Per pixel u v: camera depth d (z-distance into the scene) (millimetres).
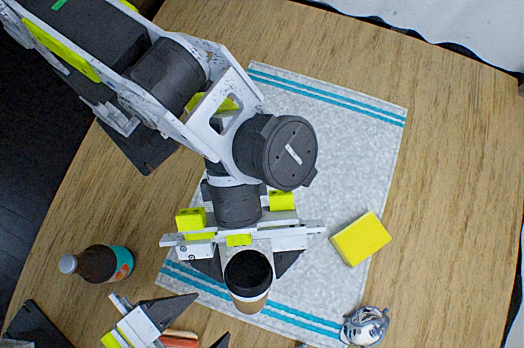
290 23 757
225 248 593
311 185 627
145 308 310
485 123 668
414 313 554
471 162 640
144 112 231
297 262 583
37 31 222
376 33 745
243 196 301
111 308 566
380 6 729
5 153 1495
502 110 678
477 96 689
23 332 489
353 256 543
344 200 617
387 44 735
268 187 628
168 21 768
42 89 1606
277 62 722
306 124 228
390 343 539
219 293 569
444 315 550
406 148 652
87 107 1560
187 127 218
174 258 589
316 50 731
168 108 234
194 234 334
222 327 555
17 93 1606
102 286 579
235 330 553
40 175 1453
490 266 574
